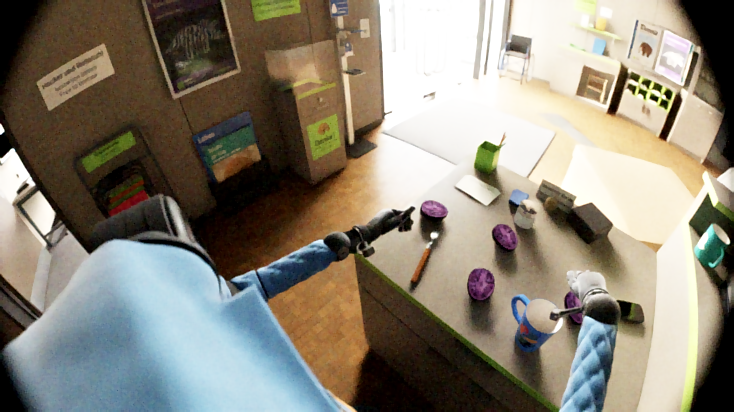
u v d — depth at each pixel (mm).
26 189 1662
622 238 706
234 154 1995
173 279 158
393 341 965
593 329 319
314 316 1457
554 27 3761
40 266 1625
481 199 909
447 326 607
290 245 1862
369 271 795
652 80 2551
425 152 2617
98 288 98
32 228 1815
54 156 1054
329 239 629
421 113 3328
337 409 130
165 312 104
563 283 632
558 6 3466
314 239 1887
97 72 1071
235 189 2106
